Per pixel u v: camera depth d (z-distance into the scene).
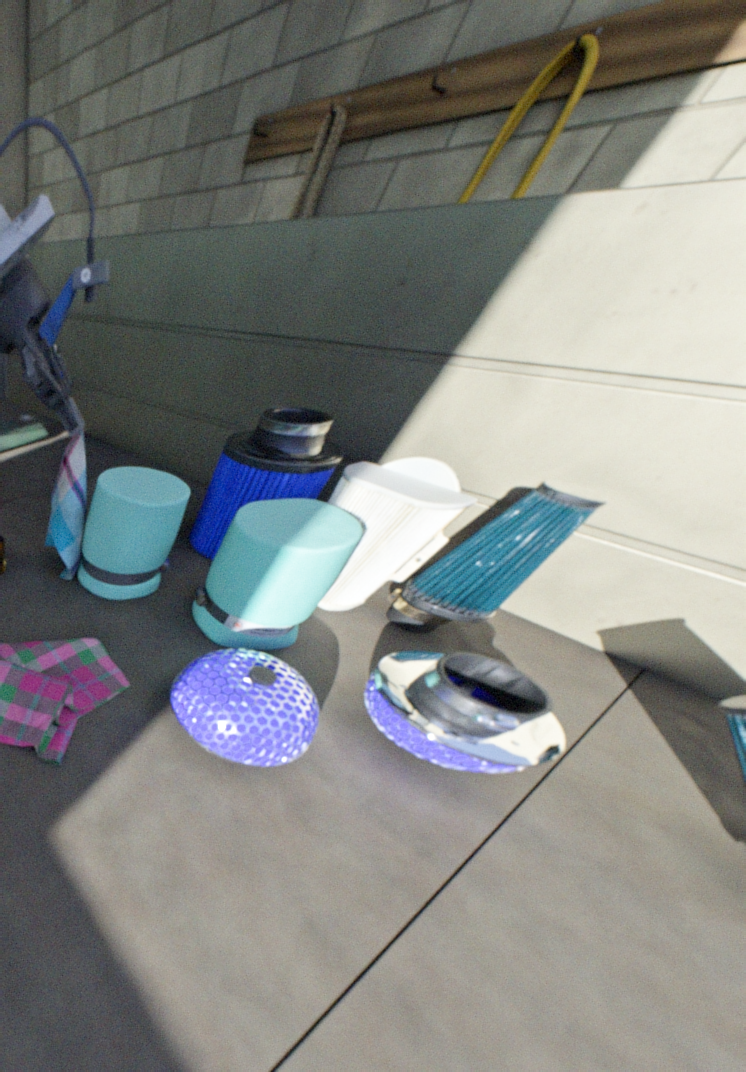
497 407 0.487
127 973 0.286
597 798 0.363
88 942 0.300
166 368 0.854
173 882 0.326
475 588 0.456
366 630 0.530
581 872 0.321
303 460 0.519
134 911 0.313
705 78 0.803
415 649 0.502
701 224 0.349
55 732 0.429
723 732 0.405
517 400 0.472
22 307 0.401
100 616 0.570
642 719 0.419
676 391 0.389
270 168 1.430
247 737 0.349
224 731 0.357
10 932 0.306
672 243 0.363
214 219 1.644
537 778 0.378
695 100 0.818
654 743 0.399
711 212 0.344
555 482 0.393
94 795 0.381
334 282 0.570
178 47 1.524
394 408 0.567
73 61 1.892
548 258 0.419
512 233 0.431
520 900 0.309
